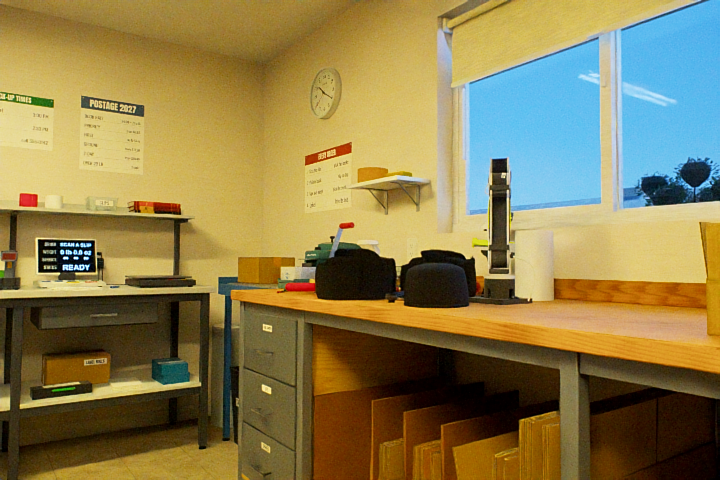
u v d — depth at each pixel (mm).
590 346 994
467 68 2419
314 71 3404
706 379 870
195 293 3029
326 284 1790
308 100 3455
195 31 3434
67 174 3241
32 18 3164
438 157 2482
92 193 3315
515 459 1263
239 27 3372
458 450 1369
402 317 1428
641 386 1698
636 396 1316
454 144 2519
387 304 1617
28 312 3106
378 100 2853
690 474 1370
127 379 2997
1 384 2957
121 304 2822
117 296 2801
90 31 3337
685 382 895
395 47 2750
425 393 1988
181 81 3644
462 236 2336
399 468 1723
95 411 3286
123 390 2837
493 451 1432
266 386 2124
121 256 3397
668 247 1645
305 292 2218
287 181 3653
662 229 1660
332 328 2029
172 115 3603
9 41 3096
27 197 2961
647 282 1661
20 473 2663
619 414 1205
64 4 3082
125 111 3434
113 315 2766
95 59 3348
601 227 1822
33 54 3161
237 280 3381
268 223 3868
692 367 854
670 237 1641
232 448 3036
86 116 3307
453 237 2379
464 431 1627
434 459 1570
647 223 1698
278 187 3758
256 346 2209
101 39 3371
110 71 3395
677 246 1624
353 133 3033
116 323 2806
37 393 2637
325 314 1805
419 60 2598
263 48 3702
